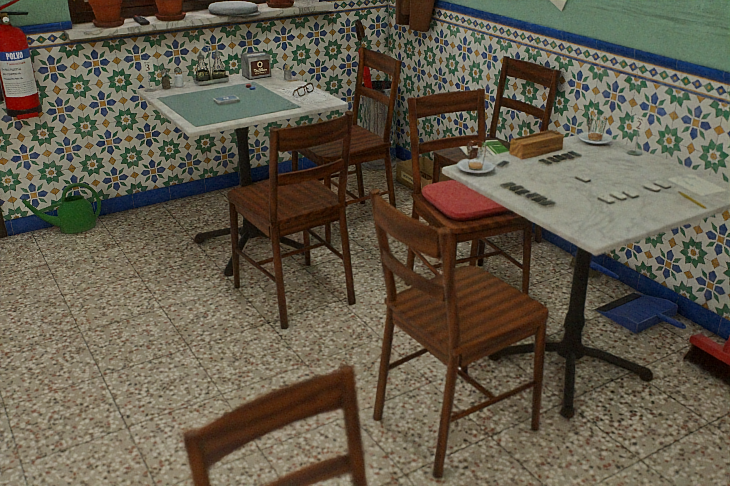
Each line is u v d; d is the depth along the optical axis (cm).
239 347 295.1
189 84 352.3
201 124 300.5
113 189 400.8
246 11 384.6
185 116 309.6
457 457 241.3
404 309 234.2
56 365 285.5
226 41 401.5
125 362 286.9
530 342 296.9
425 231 200.4
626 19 302.3
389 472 235.6
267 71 361.5
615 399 266.0
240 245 353.7
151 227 389.2
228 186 434.1
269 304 322.8
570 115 340.8
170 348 294.8
